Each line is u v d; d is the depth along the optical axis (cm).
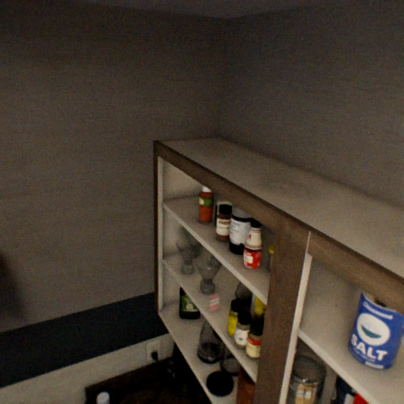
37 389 145.8
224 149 123.0
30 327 134.5
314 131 98.1
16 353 135.5
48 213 122.4
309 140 100.3
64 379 150.4
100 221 132.6
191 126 136.5
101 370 158.2
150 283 154.0
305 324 75.4
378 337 62.5
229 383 121.0
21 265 124.4
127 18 112.4
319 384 81.4
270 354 81.6
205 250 154.0
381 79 78.5
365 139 84.2
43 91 108.6
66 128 115.4
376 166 82.6
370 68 80.5
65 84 110.7
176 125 133.4
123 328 155.7
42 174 117.0
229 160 109.3
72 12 104.8
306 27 95.5
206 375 124.1
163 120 130.2
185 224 119.9
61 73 109.1
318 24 91.8
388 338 62.0
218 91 136.7
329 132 93.5
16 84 104.6
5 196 114.0
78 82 112.3
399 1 72.7
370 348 63.9
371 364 64.8
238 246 100.3
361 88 83.3
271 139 115.1
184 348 135.4
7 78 103.0
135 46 116.5
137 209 138.2
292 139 106.4
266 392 85.4
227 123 137.2
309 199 80.1
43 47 104.5
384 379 62.8
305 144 101.9
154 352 168.2
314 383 80.5
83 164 122.2
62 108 112.8
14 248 121.2
